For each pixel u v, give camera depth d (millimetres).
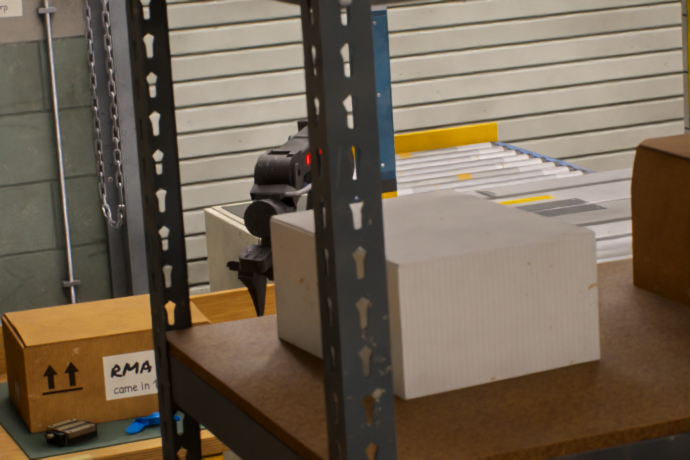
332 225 1504
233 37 5955
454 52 6234
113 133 5629
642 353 1842
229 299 3884
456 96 6255
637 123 6510
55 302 5967
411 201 1980
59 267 5953
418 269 1730
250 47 5988
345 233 1508
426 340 1745
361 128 1498
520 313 1784
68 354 3365
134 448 3268
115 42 5800
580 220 4644
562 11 6340
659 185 2011
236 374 1855
